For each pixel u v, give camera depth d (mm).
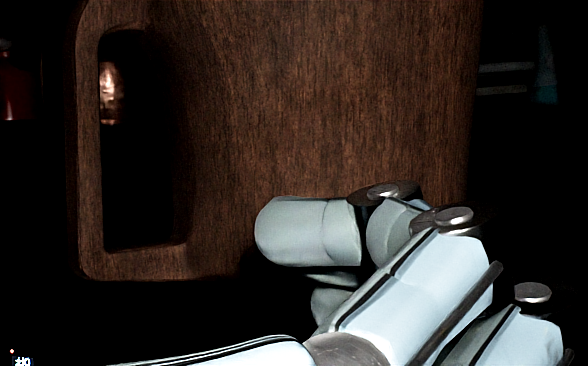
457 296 199
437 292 195
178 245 467
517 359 214
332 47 438
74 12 462
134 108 1127
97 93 456
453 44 459
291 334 4680
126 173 5115
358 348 174
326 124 441
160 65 476
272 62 441
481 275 206
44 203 4794
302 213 244
